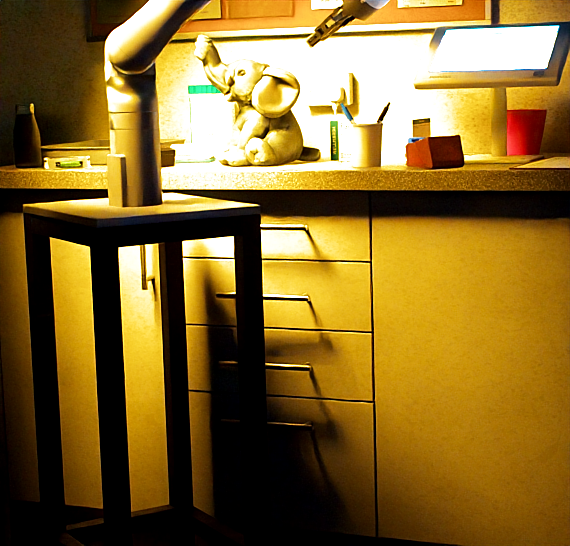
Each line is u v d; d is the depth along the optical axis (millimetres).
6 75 3479
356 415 2764
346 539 2885
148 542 3066
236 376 2850
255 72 2823
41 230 2560
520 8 2978
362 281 2716
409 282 2680
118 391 2376
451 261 2643
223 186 2753
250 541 2563
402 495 2753
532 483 2649
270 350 2813
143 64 2467
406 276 2681
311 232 2741
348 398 2765
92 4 3343
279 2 3165
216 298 2841
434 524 2737
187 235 2412
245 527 2575
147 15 2455
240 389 2536
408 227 2664
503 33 2776
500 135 2782
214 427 2887
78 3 3373
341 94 3107
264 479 2548
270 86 2820
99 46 3369
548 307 2586
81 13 3374
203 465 2911
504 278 2609
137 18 2455
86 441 3010
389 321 2708
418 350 2695
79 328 2973
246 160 2828
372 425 2754
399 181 2615
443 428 2700
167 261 2759
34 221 2588
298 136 2868
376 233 2690
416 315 2685
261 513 2553
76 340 2981
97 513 3105
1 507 3381
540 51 2692
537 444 2634
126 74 2491
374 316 2718
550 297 2582
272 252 2778
